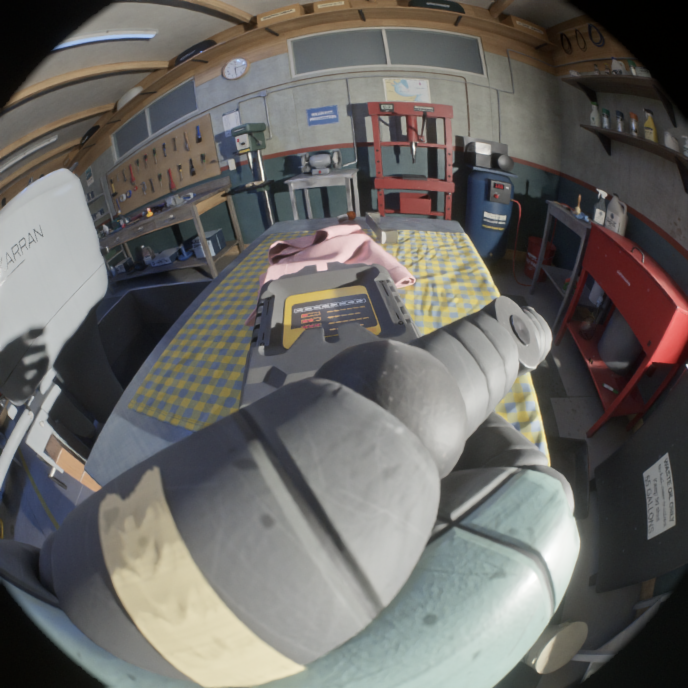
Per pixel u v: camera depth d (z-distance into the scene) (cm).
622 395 69.7
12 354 18.4
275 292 20.1
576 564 48.6
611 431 89.9
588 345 113.7
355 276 20.6
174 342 31.5
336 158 183.6
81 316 38.1
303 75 147.5
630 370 95.4
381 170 184.8
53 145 99.1
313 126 187.3
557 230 188.5
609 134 53.6
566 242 175.7
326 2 63.8
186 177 231.9
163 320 102.3
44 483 83.2
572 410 108.7
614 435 87.3
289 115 180.1
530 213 196.5
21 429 19.5
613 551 33.5
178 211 199.0
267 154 212.3
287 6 66.3
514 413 19.4
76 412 39.6
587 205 126.6
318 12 74.1
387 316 16.8
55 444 27.8
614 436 86.9
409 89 144.9
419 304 31.7
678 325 34.2
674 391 30.6
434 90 139.9
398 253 42.5
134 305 97.8
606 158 77.1
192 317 35.3
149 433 21.4
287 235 54.5
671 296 35.4
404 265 39.2
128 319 95.0
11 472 71.5
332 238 39.0
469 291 33.0
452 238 46.6
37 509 62.4
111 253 299.1
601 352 104.7
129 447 20.0
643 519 26.1
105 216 274.6
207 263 243.2
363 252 39.3
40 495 73.4
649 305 50.6
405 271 34.1
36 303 23.9
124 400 24.7
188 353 29.5
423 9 58.0
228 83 149.9
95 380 48.0
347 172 191.8
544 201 181.5
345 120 179.4
